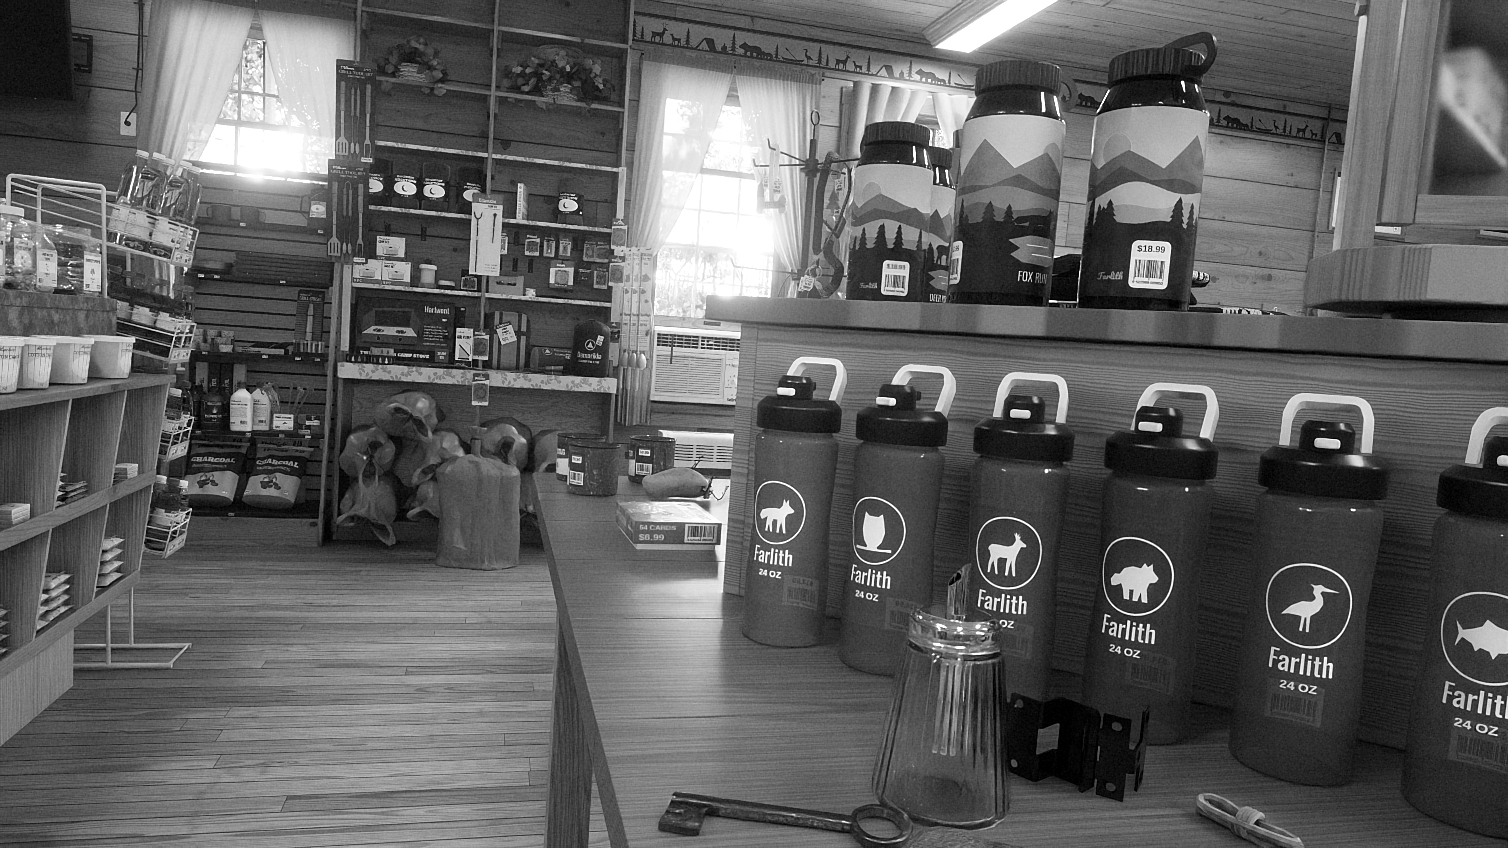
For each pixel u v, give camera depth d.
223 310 5.079
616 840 0.542
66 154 4.942
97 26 4.921
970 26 5.372
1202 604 0.778
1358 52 0.746
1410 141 0.732
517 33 5.204
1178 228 0.796
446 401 5.494
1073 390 0.828
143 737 2.571
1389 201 0.737
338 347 5.154
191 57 4.975
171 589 3.942
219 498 4.827
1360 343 0.695
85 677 2.954
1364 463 0.617
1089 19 5.446
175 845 2.064
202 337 4.942
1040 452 0.724
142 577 4.087
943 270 1.229
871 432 0.787
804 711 0.705
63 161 4.942
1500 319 0.672
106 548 2.747
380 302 5.157
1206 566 0.776
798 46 5.792
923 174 1.104
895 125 1.099
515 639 3.611
